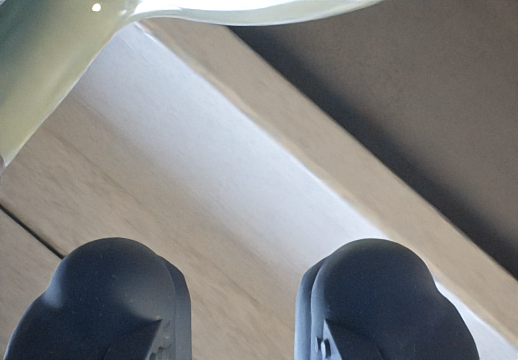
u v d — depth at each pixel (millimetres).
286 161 632
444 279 635
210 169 690
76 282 206
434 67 690
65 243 768
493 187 686
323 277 211
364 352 203
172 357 215
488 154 689
